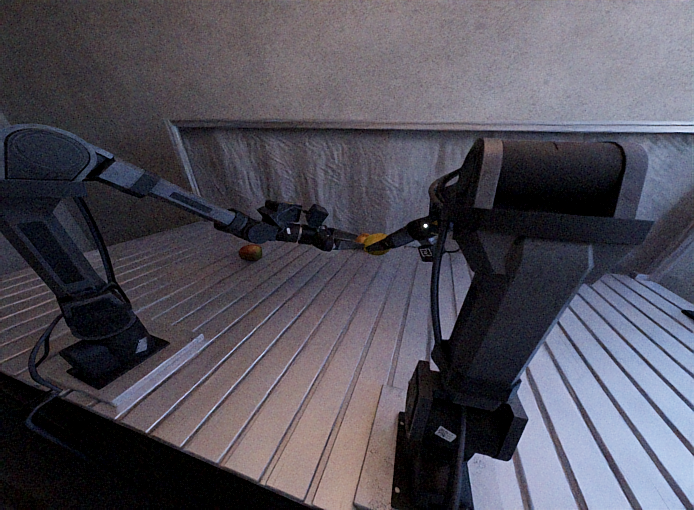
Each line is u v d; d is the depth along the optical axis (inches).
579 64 25.17
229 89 35.83
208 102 37.73
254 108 36.37
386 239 20.25
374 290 24.98
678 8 21.73
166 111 40.45
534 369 16.33
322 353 16.96
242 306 21.66
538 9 23.90
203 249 33.34
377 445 11.27
